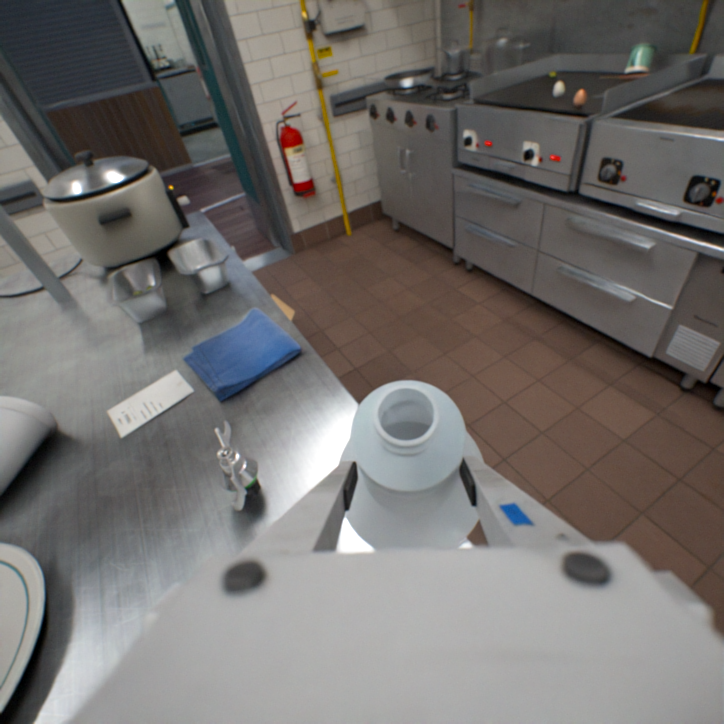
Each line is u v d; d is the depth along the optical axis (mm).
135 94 4571
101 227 925
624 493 1322
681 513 1250
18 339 851
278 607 52
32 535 494
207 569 62
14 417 551
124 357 745
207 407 615
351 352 2048
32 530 499
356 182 2922
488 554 61
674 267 1338
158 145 4939
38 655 394
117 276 872
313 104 2494
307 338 2188
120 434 598
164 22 6406
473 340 1980
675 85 1545
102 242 947
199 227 1174
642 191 1326
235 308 815
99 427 617
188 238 1125
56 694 367
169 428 594
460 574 57
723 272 1240
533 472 1422
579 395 1640
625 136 1294
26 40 3968
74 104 4356
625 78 1684
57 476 558
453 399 1721
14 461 543
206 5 2066
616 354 1774
